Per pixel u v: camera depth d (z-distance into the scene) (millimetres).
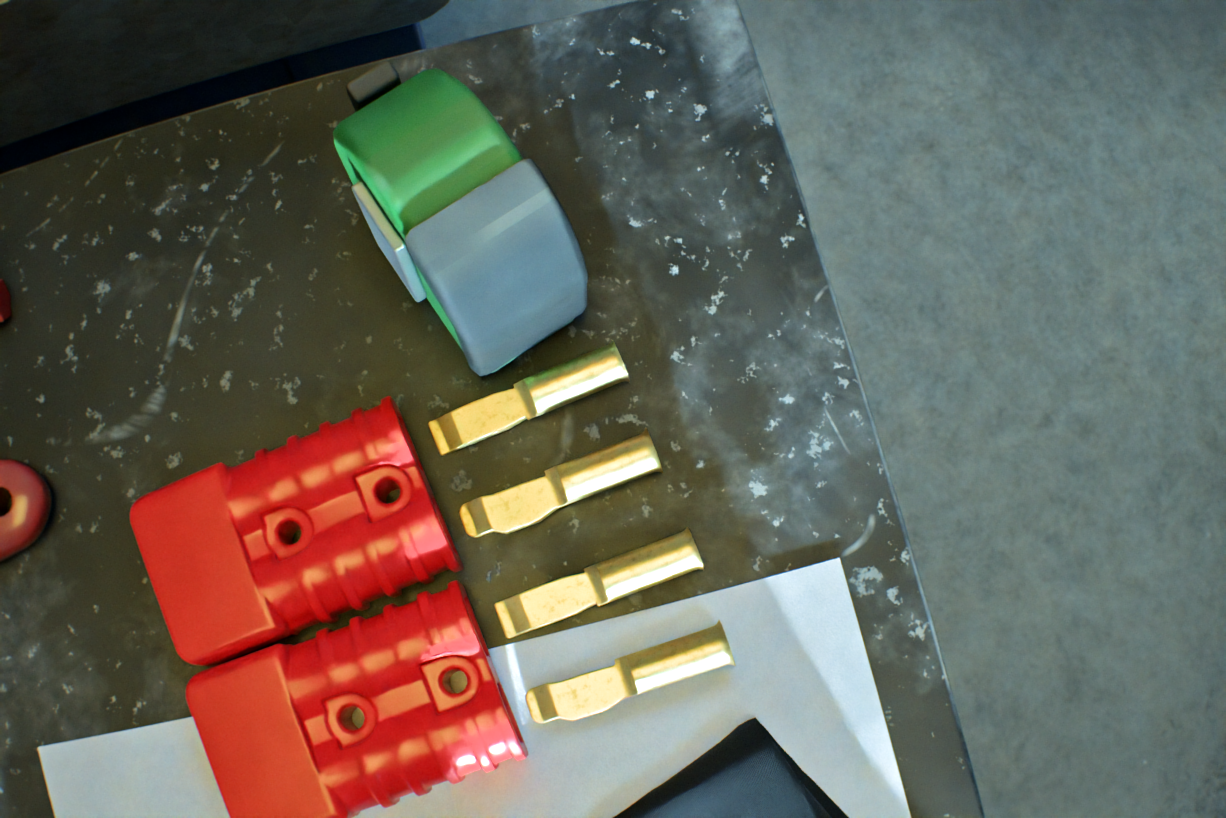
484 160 305
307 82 387
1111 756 1105
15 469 344
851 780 343
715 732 346
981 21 1267
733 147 385
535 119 385
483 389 366
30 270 371
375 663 326
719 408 367
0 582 349
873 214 1215
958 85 1249
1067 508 1156
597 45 391
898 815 341
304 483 337
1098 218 1222
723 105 388
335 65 461
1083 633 1130
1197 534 1153
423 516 336
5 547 340
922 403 1175
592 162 383
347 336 369
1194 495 1162
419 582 354
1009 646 1126
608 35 392
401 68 388
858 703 348
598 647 350
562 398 357
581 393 358
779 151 385
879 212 1215
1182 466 1168
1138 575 1143
